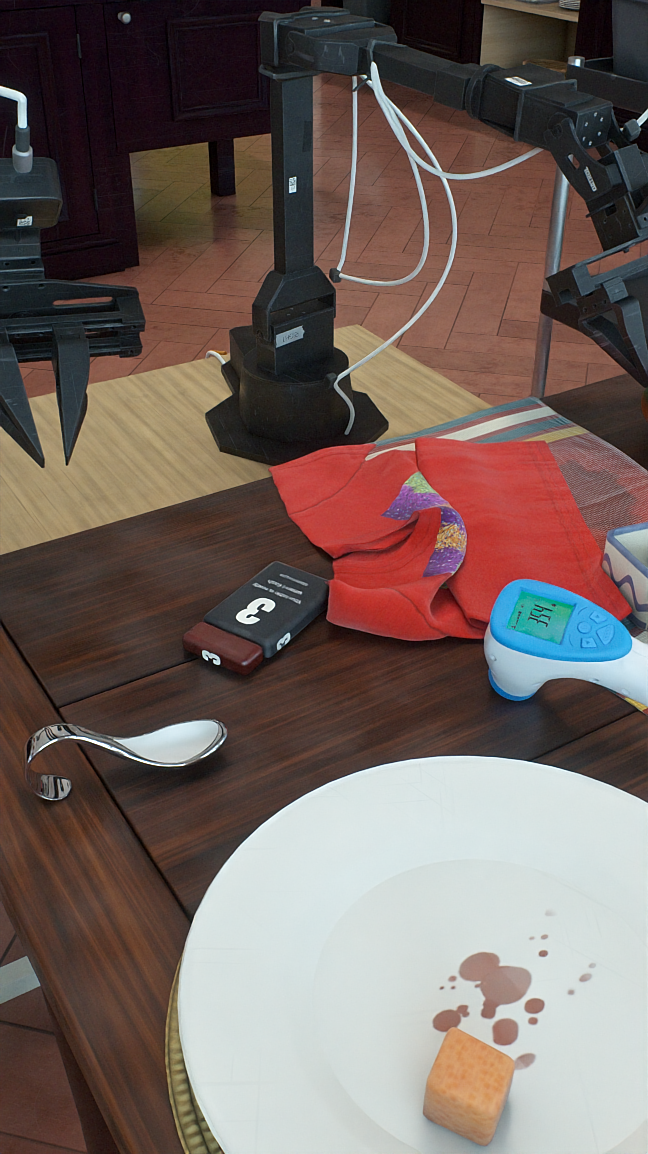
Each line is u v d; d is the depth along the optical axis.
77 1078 1.000
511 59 5.587
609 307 0.897
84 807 0.602
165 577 0.783
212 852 0.577
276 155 1.172
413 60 1.003
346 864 0.548
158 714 0.665
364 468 0.899
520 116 0.925
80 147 3.280
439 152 4.738
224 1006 0.477
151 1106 0.464
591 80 1.672
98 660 0.706
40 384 2.824
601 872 0.546
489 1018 0.482
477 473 0.885
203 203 4.118
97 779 0.620
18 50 3.066
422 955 0.512
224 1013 0.474
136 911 0.546
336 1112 0.446
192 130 3.433
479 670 0.699
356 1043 0.476
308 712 0.667
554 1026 0.482
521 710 0.669
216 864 0.570
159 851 0.577
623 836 0.558
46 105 3.164
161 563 0.797
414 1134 0.443
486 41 5.462
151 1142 0.451
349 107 5.445
